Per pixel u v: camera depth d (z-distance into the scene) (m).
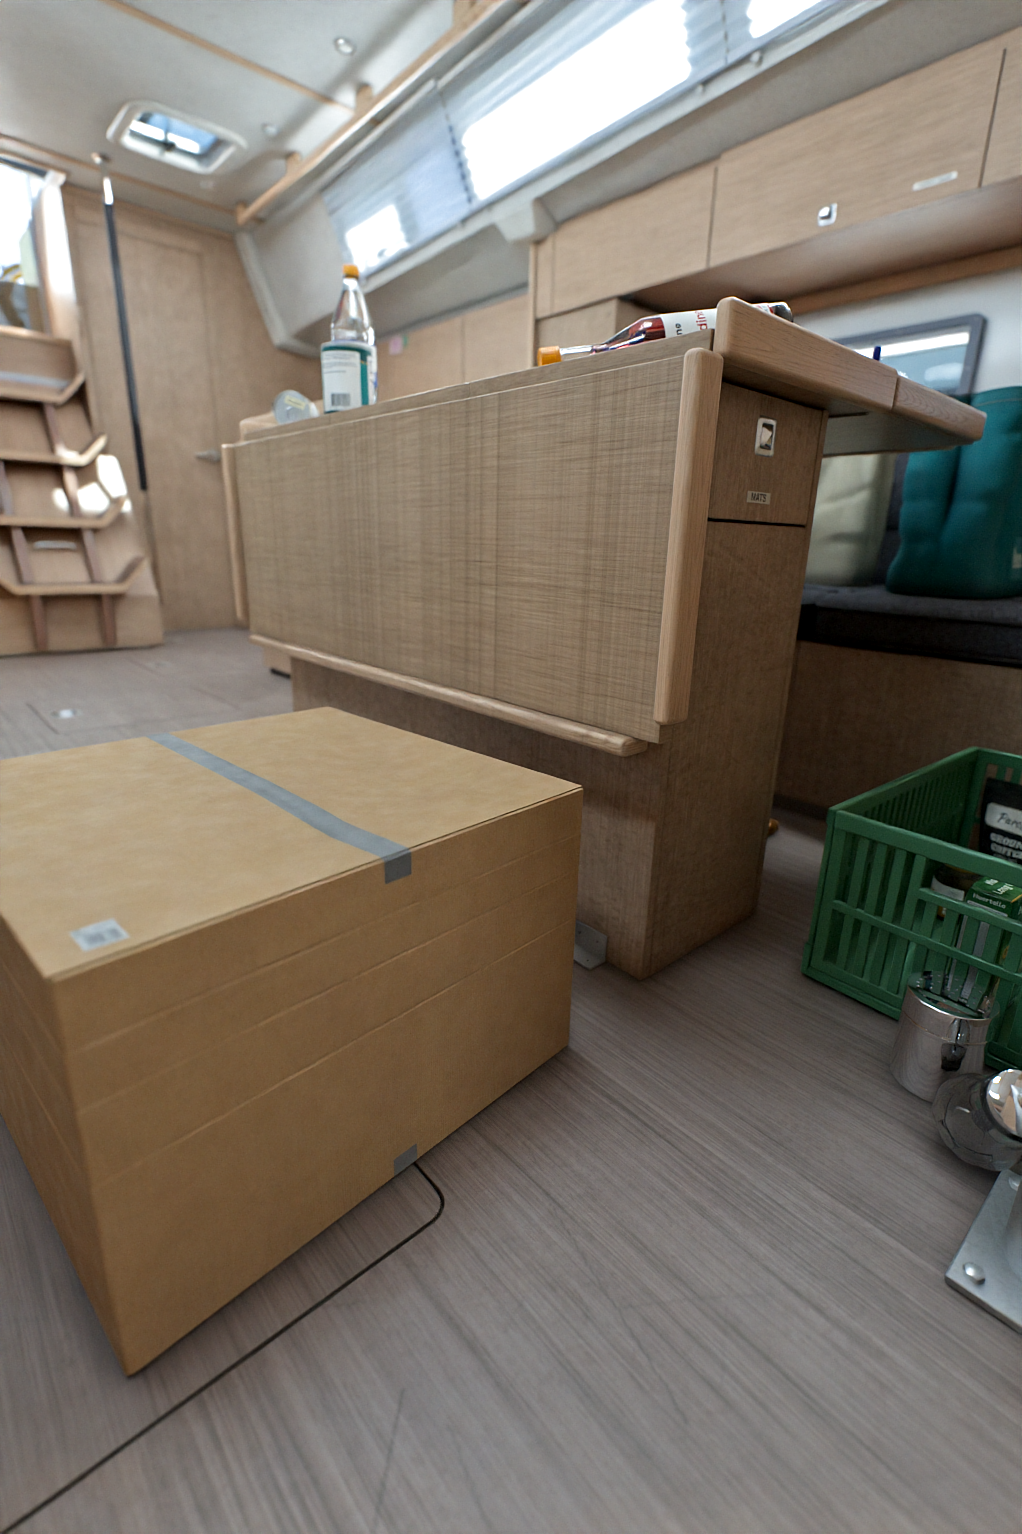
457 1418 0.448
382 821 0.599
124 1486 0.412
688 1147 0.655
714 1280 0.537
